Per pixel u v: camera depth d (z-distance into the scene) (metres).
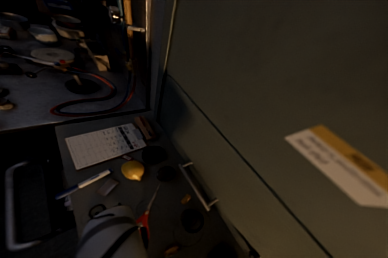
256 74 0.150
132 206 0.366
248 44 0.144
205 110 0.256
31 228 0.829
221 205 0.373
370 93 0.091
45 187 0.483
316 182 0.143
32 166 1.024
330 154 0.123
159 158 0.448
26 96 0.523
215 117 0.240
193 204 0.414
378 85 0.087
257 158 0.197
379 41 0.081
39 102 0.523
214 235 0.379
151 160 0.435
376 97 0.090
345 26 0.089
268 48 0.130
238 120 0.198
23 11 2.003
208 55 0.196
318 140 0.126
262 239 0.271
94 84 0.641
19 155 1.043
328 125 0.116
